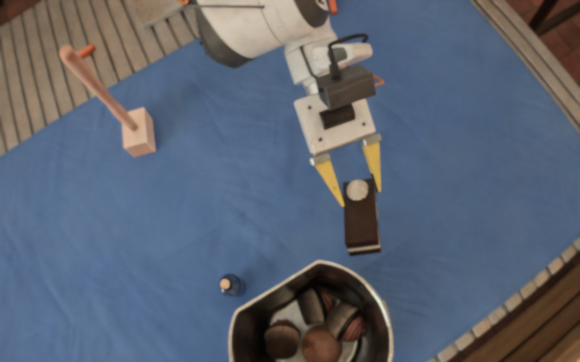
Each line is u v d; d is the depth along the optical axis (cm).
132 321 72.4
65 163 83.3
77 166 83.1
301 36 55.3
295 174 83.2
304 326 73.0
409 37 95.3
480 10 99.1
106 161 83.6
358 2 98.8
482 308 74.3
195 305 74.0
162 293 74.5
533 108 89.4
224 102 88.7
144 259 76.7
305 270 58.3
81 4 99.1
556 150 85.9
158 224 79.2
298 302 71.4
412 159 84.7
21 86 90.8
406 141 86.0
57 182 81.7
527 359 127.5
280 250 77.9
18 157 83.6
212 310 73.7
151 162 83.7
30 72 91.7
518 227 79.8
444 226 79.9
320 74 61.8
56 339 70.3
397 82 90.9
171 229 78.9
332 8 96.0
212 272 76.2
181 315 73.2
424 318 73.7
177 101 88.7
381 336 59.1
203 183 82.3
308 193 81.9
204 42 54.6
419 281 76.2
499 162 84.7
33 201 80.1
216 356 70.8
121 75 91.1
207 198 81.2
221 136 85.9
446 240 78.9
